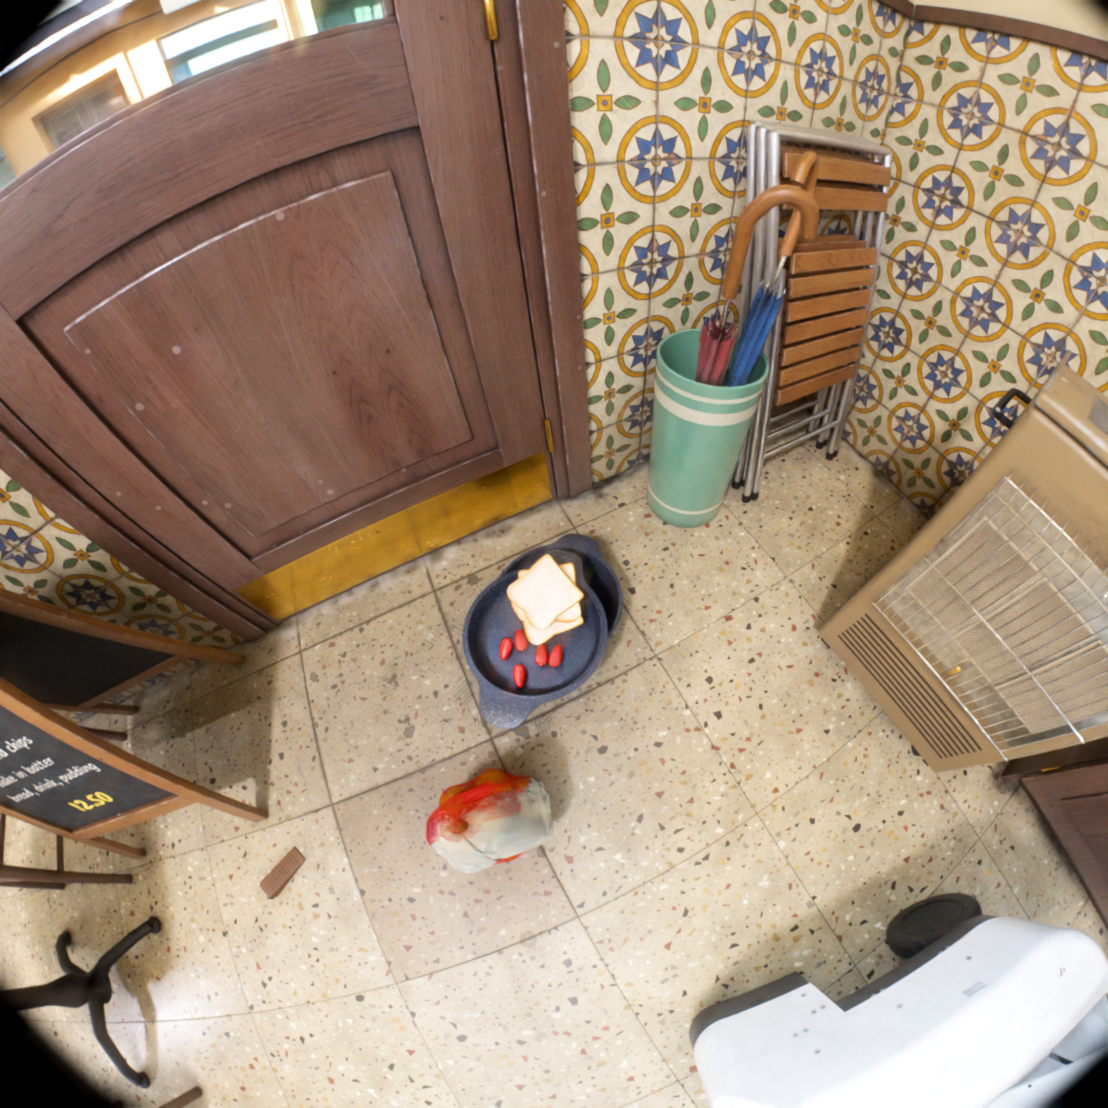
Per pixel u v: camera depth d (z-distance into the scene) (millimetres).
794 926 546
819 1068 234
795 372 857
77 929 417
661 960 539
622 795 729
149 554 607
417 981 515
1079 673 318
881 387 1033
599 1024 470
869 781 687
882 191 654
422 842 680
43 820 383
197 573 713
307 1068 368
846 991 449
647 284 757
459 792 635
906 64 470
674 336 811
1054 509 312
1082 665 313
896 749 715
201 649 748
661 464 938
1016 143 401
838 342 860
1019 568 352
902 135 593
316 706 844
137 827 623
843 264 717
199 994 417
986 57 333
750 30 398
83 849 552
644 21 362
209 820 666
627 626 936
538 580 792
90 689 594
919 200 658
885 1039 234
